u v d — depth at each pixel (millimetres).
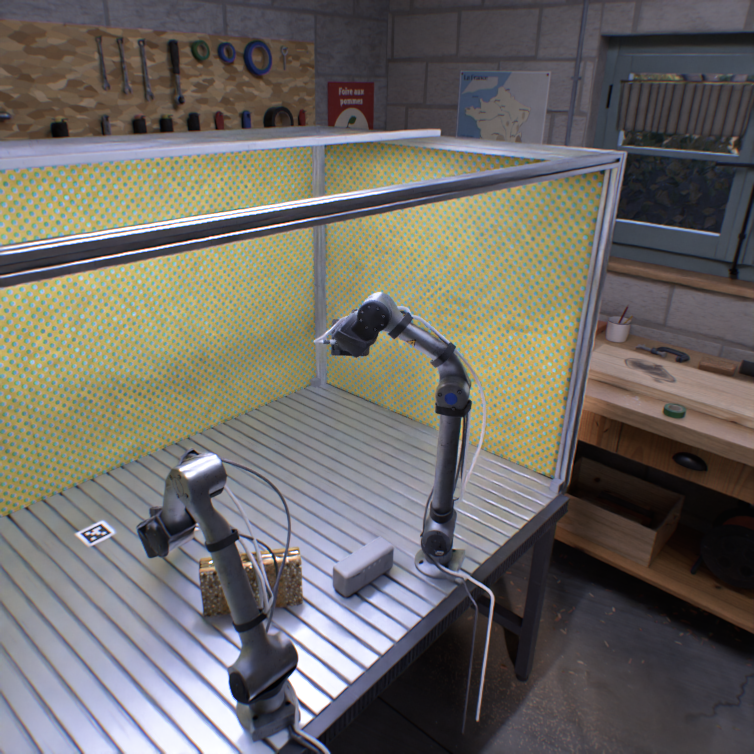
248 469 1181
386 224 1975
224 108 2374
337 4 2651
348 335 1287
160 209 1719
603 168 1380
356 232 2069
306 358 2317
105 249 612
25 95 1872
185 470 1042
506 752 1894
